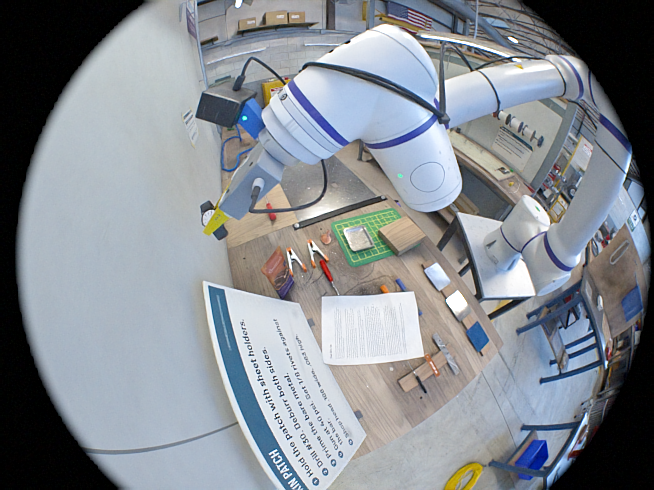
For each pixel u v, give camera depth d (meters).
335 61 0.109
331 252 0.685
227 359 0.243
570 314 1.187
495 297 0.558
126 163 0.157
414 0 1.457
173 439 0.086
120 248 0.140
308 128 0.151
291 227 0.751
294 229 0.736
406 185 0.216
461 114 0.213
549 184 2.077
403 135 0.156
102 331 0.078
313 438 0.245
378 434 0.359
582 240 0.196
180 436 0.098
